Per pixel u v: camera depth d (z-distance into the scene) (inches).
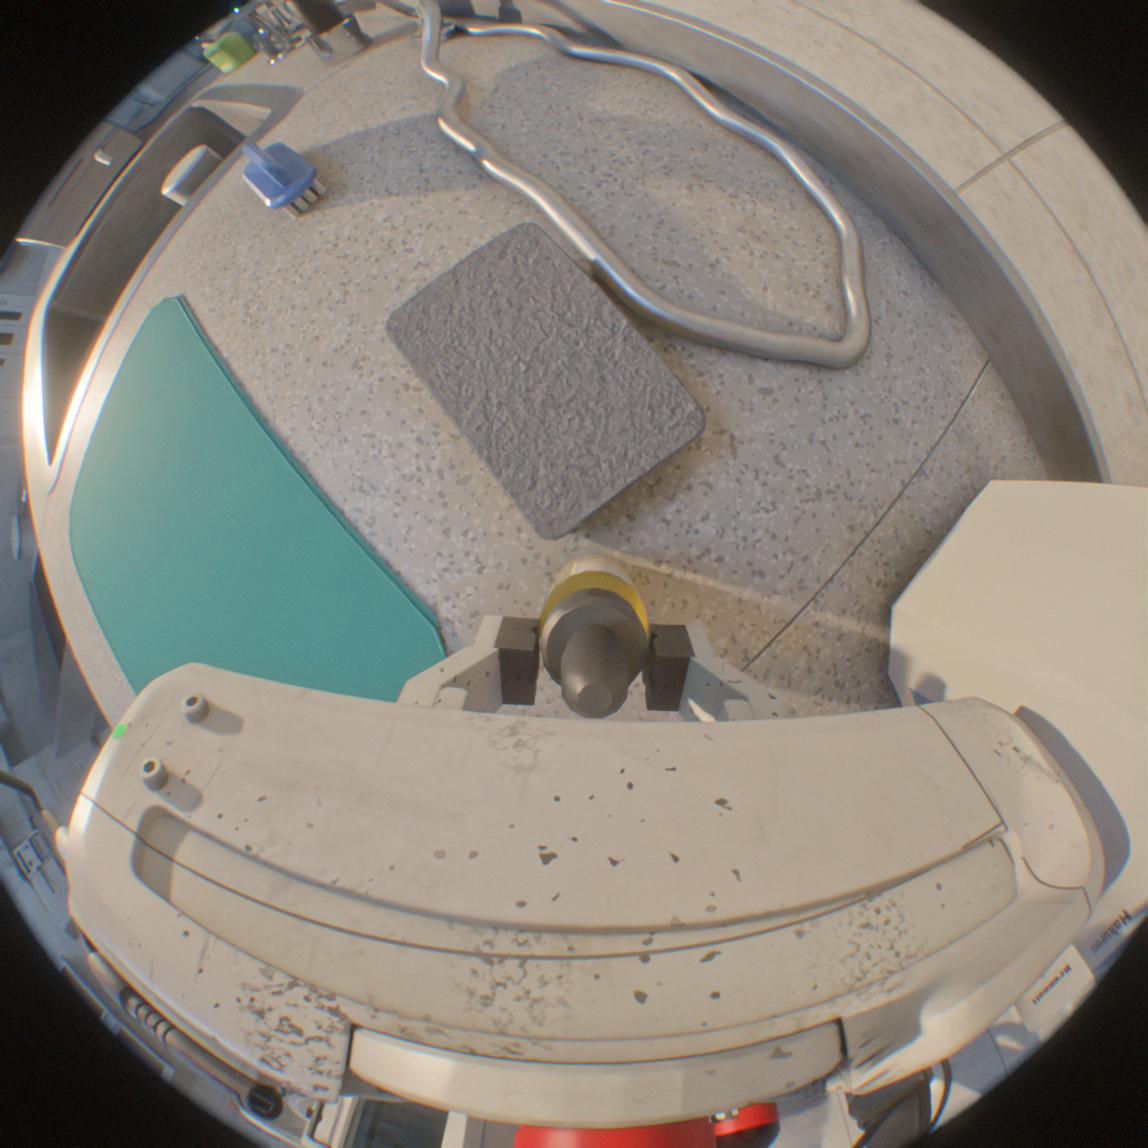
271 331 6.07
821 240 5.71
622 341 4.94
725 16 2.60
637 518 6.50
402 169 5.57
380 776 2.28
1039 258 2.90
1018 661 3.32
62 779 31.20
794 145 5.31
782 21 2.03
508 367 5.01
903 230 5.27
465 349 4.98
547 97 5.26
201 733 2.20
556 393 5.05
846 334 5.75
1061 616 2.93
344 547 6.56
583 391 5.04
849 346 5.63
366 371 6.21
